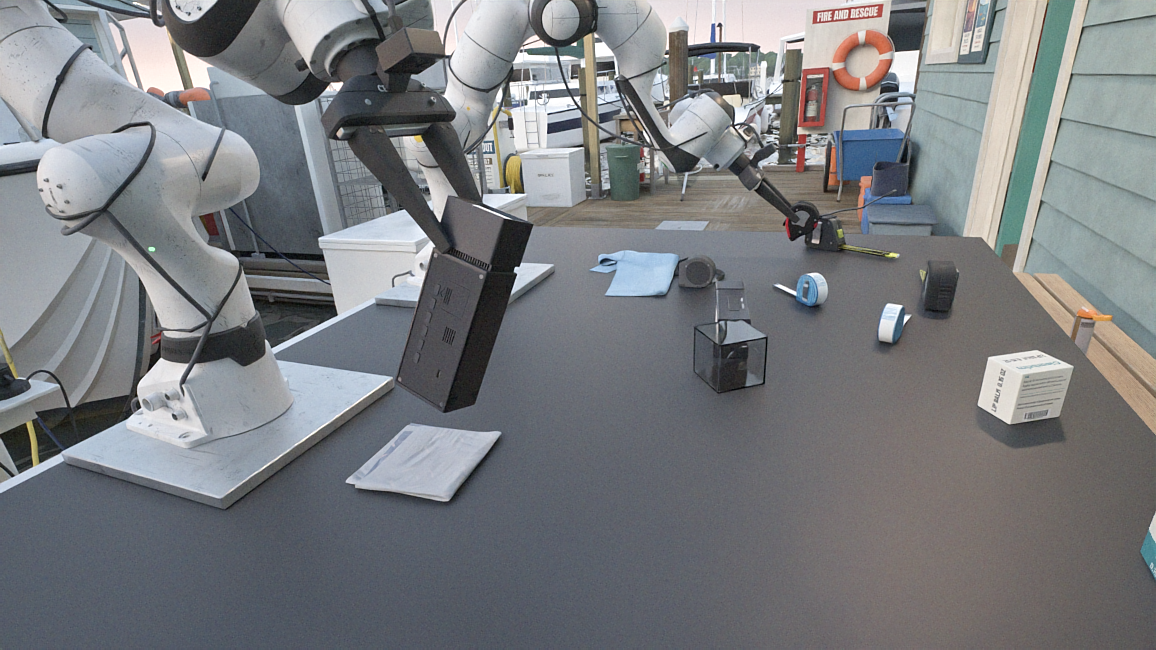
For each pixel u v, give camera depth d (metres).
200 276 0.722
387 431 0.801
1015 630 0.459
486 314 0.537
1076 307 1.712
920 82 5.407
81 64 0.676
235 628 0.512
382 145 0.510
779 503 0.613
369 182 4.115
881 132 5.827
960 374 0.838
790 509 0.604
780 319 1.071
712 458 0.694
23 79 0.654
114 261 2.478
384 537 0.607
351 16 0.514
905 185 3.995
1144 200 1.614
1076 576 0.502
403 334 1.130
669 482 0.658
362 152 0.509
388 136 0.560
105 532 0.645
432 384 0.550
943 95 4.377
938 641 0.455
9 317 2.431
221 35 0.527
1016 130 3.007
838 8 6.403
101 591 0.564
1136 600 0.477
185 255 0.701
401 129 0.548
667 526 0.593
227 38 0.530
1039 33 2.832
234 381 0.776
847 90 6.624
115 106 0.697
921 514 0.584
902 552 0.540
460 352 0.532
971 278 1.202
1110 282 1.738
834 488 0.629
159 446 0.771
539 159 6.049
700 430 0.751
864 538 0.560
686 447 0.718
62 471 0.764
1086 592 0.487
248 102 4.182
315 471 0.725
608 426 0.775
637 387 0.869
